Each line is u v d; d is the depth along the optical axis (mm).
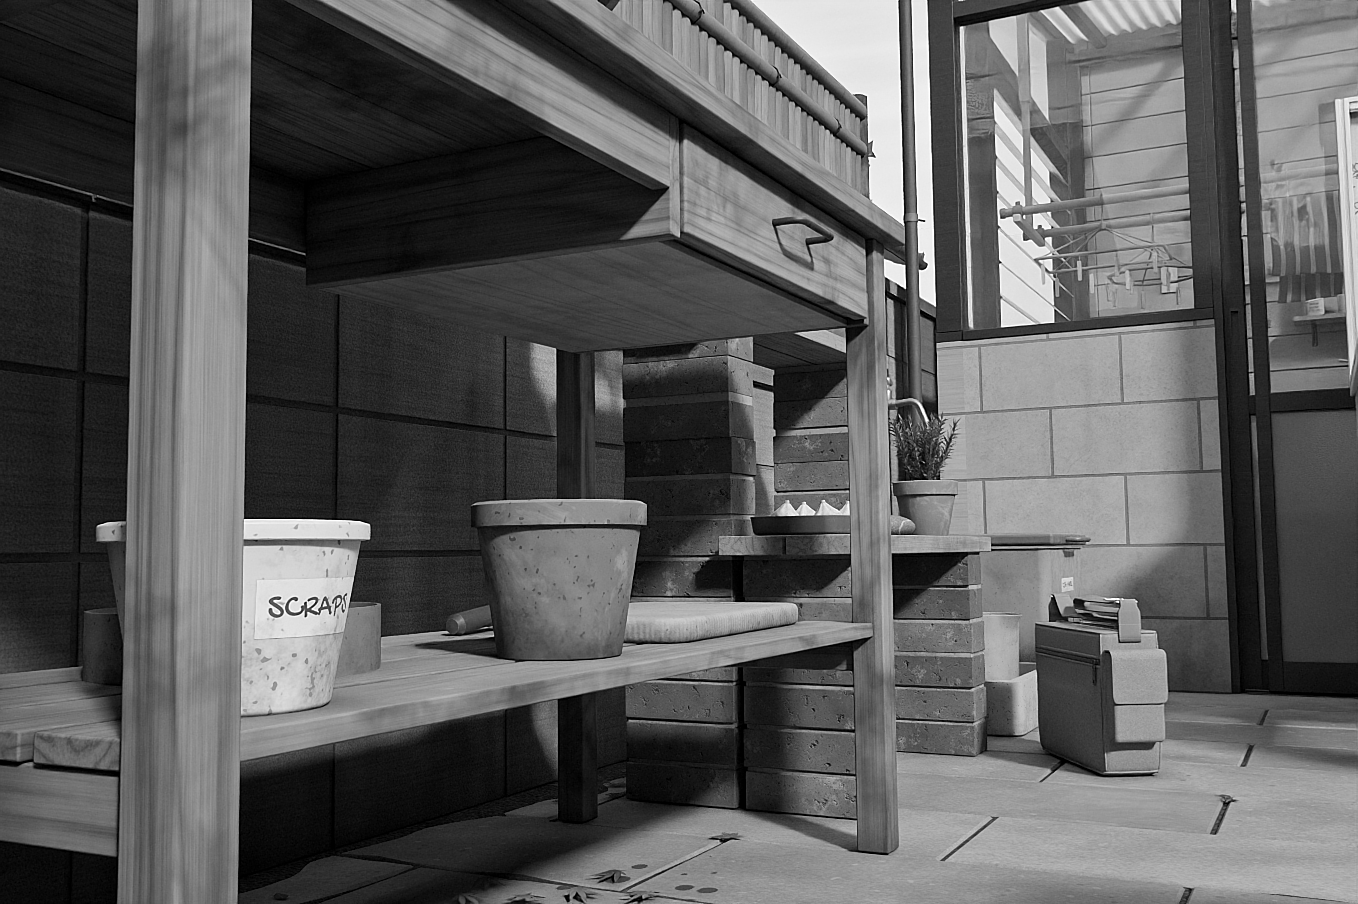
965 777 2209
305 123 1238
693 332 1749
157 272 690
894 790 1686
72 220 1399
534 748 2142
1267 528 3398
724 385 2020
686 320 1658
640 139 1162
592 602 1157
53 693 930
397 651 1294
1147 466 3539
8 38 1029
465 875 1583
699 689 2004
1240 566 3455
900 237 1749
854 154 3852
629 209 1231
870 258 1721
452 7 917
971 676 2437
